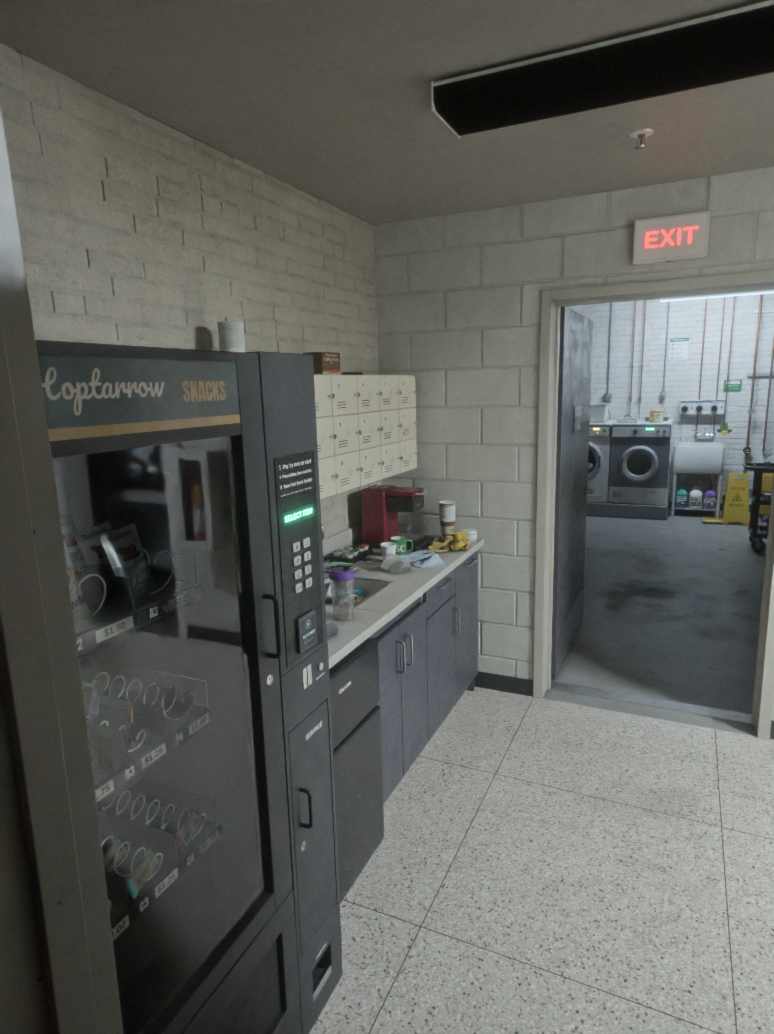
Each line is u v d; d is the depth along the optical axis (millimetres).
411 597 2653
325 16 1550
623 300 3201
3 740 718
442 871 2393
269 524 1448
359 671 2221
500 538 3580
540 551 3489
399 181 2789
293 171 2629
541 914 2195
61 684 780
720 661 4089
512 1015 1857
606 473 8345
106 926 870
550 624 3679
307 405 1561
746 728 3313
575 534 4256
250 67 1783
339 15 1547
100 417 1018
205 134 2236
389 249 3519
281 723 1543
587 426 4432
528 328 3300
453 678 3339
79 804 816
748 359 8195
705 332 8329
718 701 3590
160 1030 1246
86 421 995
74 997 812
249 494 1375
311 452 1585
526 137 2335
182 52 1700
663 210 2960
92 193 1910
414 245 3458
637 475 8188
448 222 3362
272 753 1516
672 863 2411
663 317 8490
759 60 1654
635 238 2982
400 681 2691
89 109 1885
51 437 943
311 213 2966
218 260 2414
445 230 3377
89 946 846
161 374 1128
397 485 3776
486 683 3788
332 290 3171
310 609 1626
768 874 2355
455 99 1837
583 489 4450
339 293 3235
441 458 3630
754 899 2246
